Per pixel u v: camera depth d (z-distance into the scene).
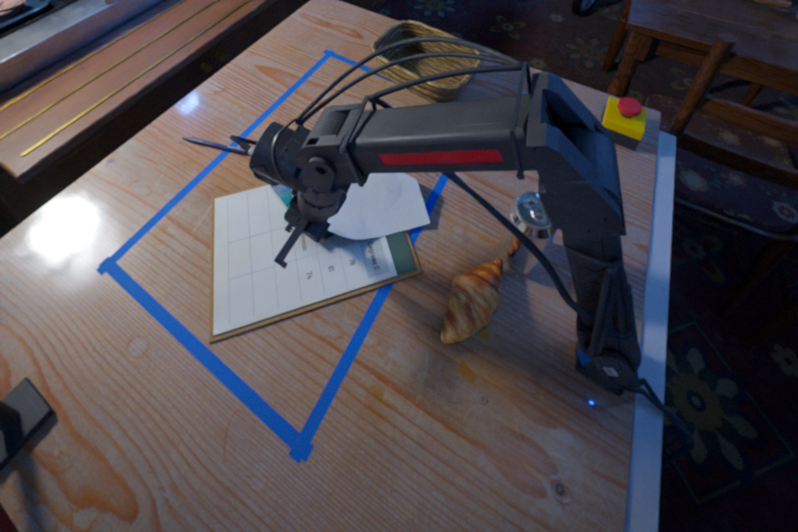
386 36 1.013
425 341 0.582
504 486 0.473
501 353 0.571
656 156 0.821
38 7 1.039
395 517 0.455
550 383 0.546
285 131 0.533
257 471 0.482
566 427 0.513
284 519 0.453
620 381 0.493
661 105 1.407
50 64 1.016
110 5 1.093
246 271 0.648
